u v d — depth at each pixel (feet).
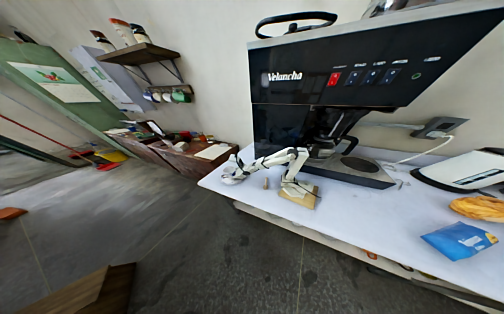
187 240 2.905
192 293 2.124
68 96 3.607
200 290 2.157
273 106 1.116
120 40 2.186
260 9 1.239
